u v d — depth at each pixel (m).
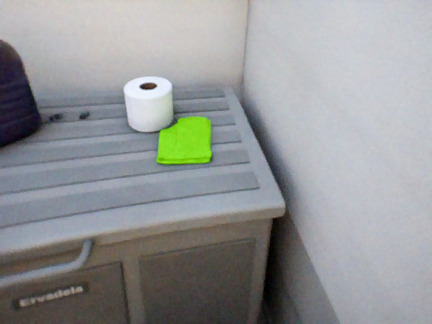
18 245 0.502
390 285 0.405
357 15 0.421
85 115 0.783
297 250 0.681
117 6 0.858
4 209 0.552
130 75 0.962
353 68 0.434
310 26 0.549
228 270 0.653
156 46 0.931
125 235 0.533
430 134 0.323
